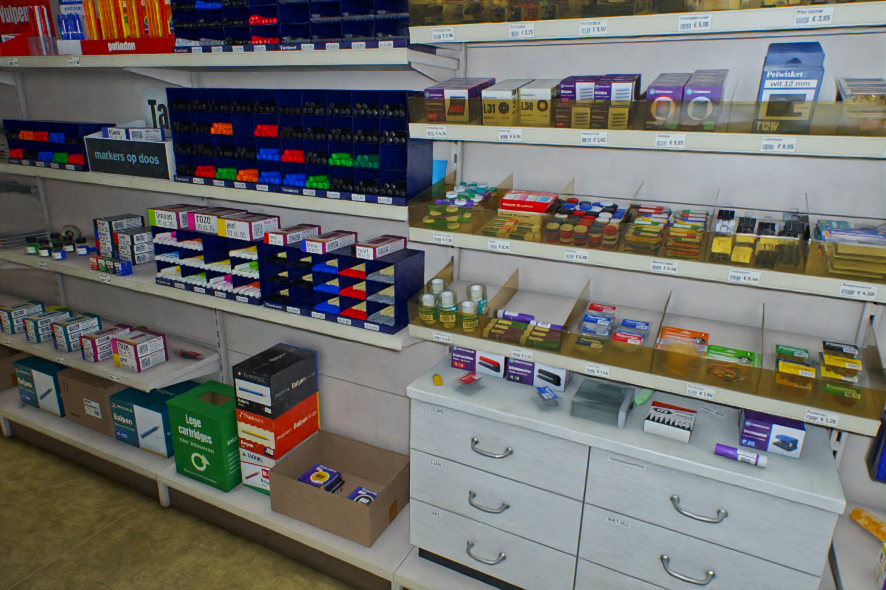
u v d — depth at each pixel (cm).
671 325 144.5
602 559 140.7
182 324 242.3
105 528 209.4
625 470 131.5
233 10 158.4
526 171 157.1
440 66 147.3
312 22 144.3
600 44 140.3
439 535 163.1
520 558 152.2
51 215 263.1
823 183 127.6
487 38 124.1
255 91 159.9
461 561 162.0
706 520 121.4
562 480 139.8
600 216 132.9
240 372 192.5
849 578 118.7
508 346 141.3
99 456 229.5
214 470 204.6
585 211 137.9
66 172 201.4
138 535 206.3
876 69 118.5
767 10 100.6
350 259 162.5
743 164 133.5
